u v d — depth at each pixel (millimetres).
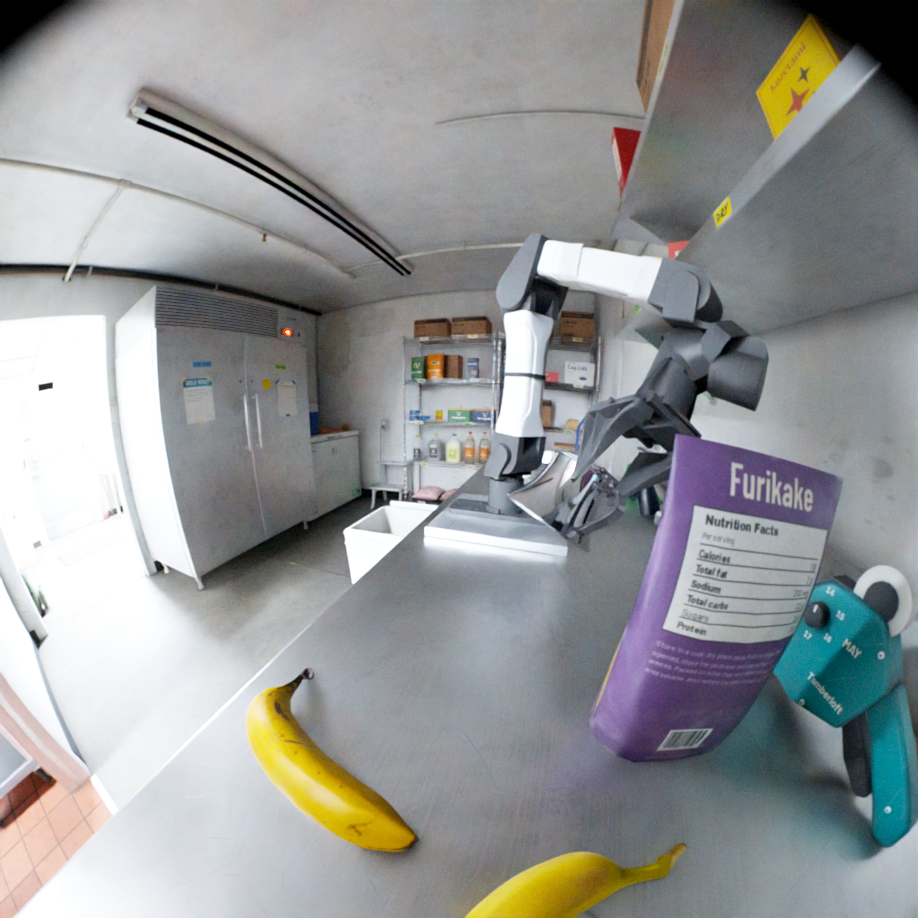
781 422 361
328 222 1341
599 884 73
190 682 1122
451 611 323
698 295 185
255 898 75
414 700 217
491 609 326
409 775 160
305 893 85
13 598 853
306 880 92
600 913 70
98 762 602
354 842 105
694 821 101
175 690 1058
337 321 3219
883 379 113
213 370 1559
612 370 1873
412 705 212
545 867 88
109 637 1251
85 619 1331
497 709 208
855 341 143
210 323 1437
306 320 3139
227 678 1191
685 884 68
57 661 946
